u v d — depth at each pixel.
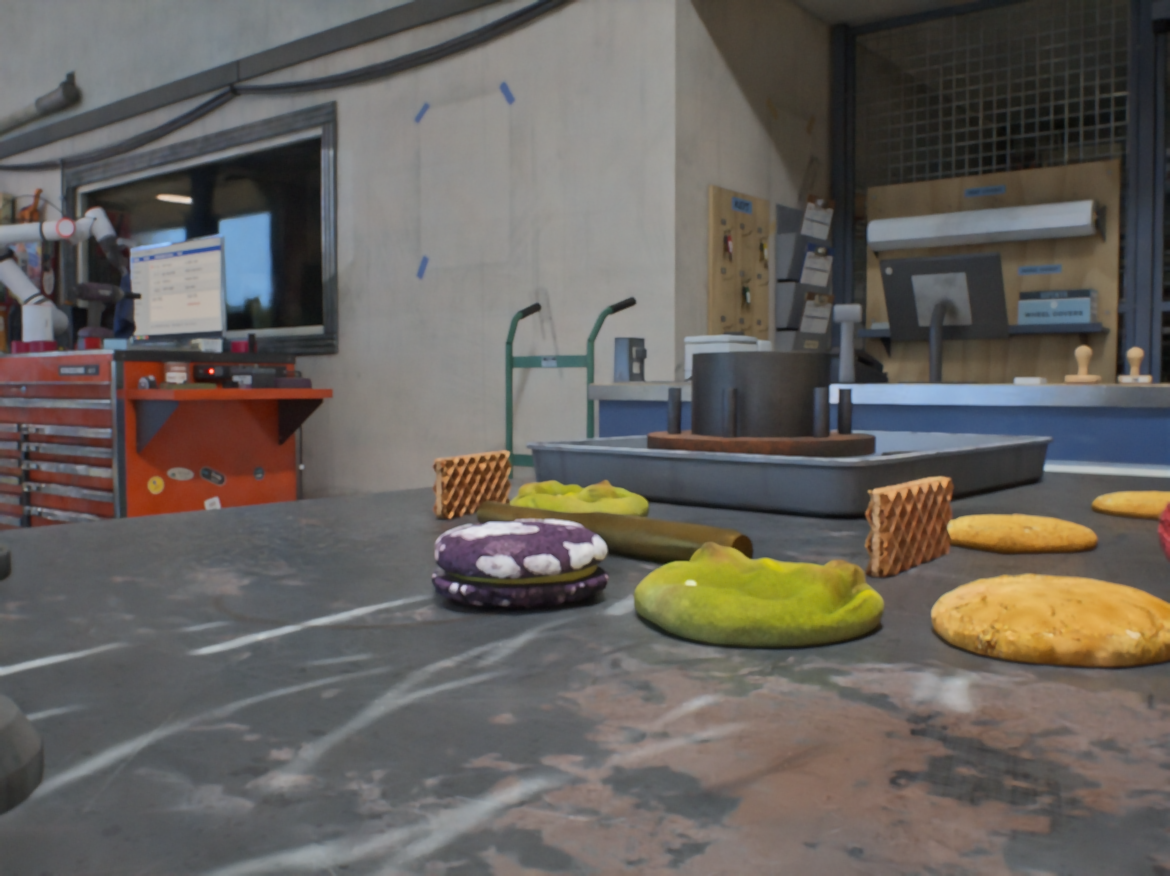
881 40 4.453
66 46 5.882
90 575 0.491
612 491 0.678
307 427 4.665
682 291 3.484
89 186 5.808
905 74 4.891
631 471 0.808
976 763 0.248
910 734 0.269
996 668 0.331
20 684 0.311
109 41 5.584
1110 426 2.024
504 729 0.274
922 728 0.273
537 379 3.827
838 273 4.271
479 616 0.405
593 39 3.604
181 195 7.013
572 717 0.284
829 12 4.119
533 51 3.771
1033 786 0.233
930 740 0.264
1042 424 2.103
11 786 0.218
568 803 0.225
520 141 3.828
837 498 0.697
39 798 0.225
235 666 0.334
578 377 3.710
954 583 0.474
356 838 0.207
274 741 0.263
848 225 4.247
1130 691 0.305
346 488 4.517
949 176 5.378
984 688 0.309
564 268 3.727
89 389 3.799
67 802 0.223
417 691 0.308
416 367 4.216
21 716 0.236
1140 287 3.585
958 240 3.846
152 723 0.277
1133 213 3.598
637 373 2.790
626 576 0.493
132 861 0.196
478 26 3.931
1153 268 3.581
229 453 3.998
